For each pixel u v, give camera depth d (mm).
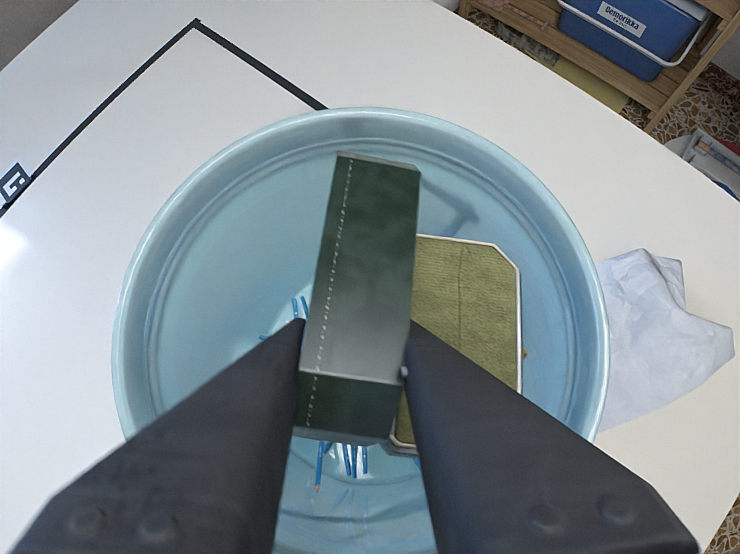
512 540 55
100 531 54
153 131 656
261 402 92
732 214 575
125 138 656
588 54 1413
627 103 1496
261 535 69
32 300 589
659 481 486
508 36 1561
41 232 618
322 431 133
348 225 143
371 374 126
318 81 665
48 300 587
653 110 1353
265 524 73
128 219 616
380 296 135
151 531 54
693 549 53
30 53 728
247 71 678
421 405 99
